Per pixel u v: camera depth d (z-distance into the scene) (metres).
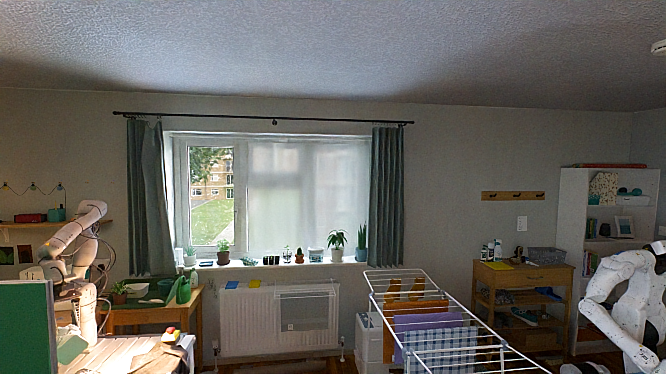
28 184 2.357
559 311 2.999
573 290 2.851
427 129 2.776
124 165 2.443
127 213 2.475
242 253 2.830
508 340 2.920
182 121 2.477
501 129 2.879
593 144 3.032
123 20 1.188
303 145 2.846
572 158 3.011
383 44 1.398
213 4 1.060
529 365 2.708
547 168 2.981
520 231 2.996
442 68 1.737
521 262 2.822
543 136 2.947
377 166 2.548
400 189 2.684
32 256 2.401
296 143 2.836
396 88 2.205
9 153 2.322
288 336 2.612
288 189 2.748
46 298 0.698
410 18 1.147
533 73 1.812
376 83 2.074
